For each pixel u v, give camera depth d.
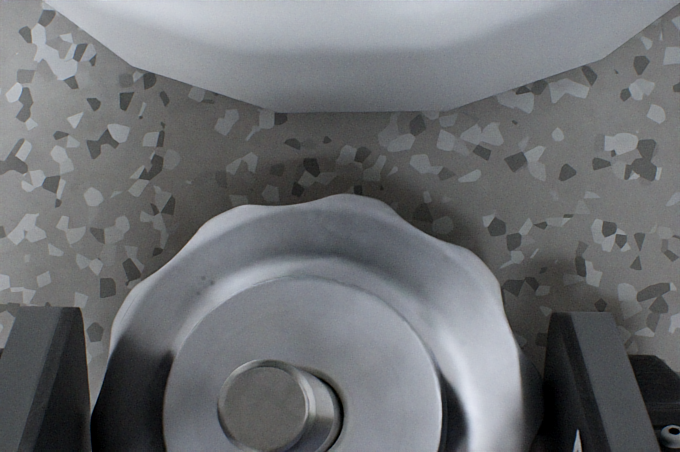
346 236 0.165
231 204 0.190
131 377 0.166
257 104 0.181
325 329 0.156
